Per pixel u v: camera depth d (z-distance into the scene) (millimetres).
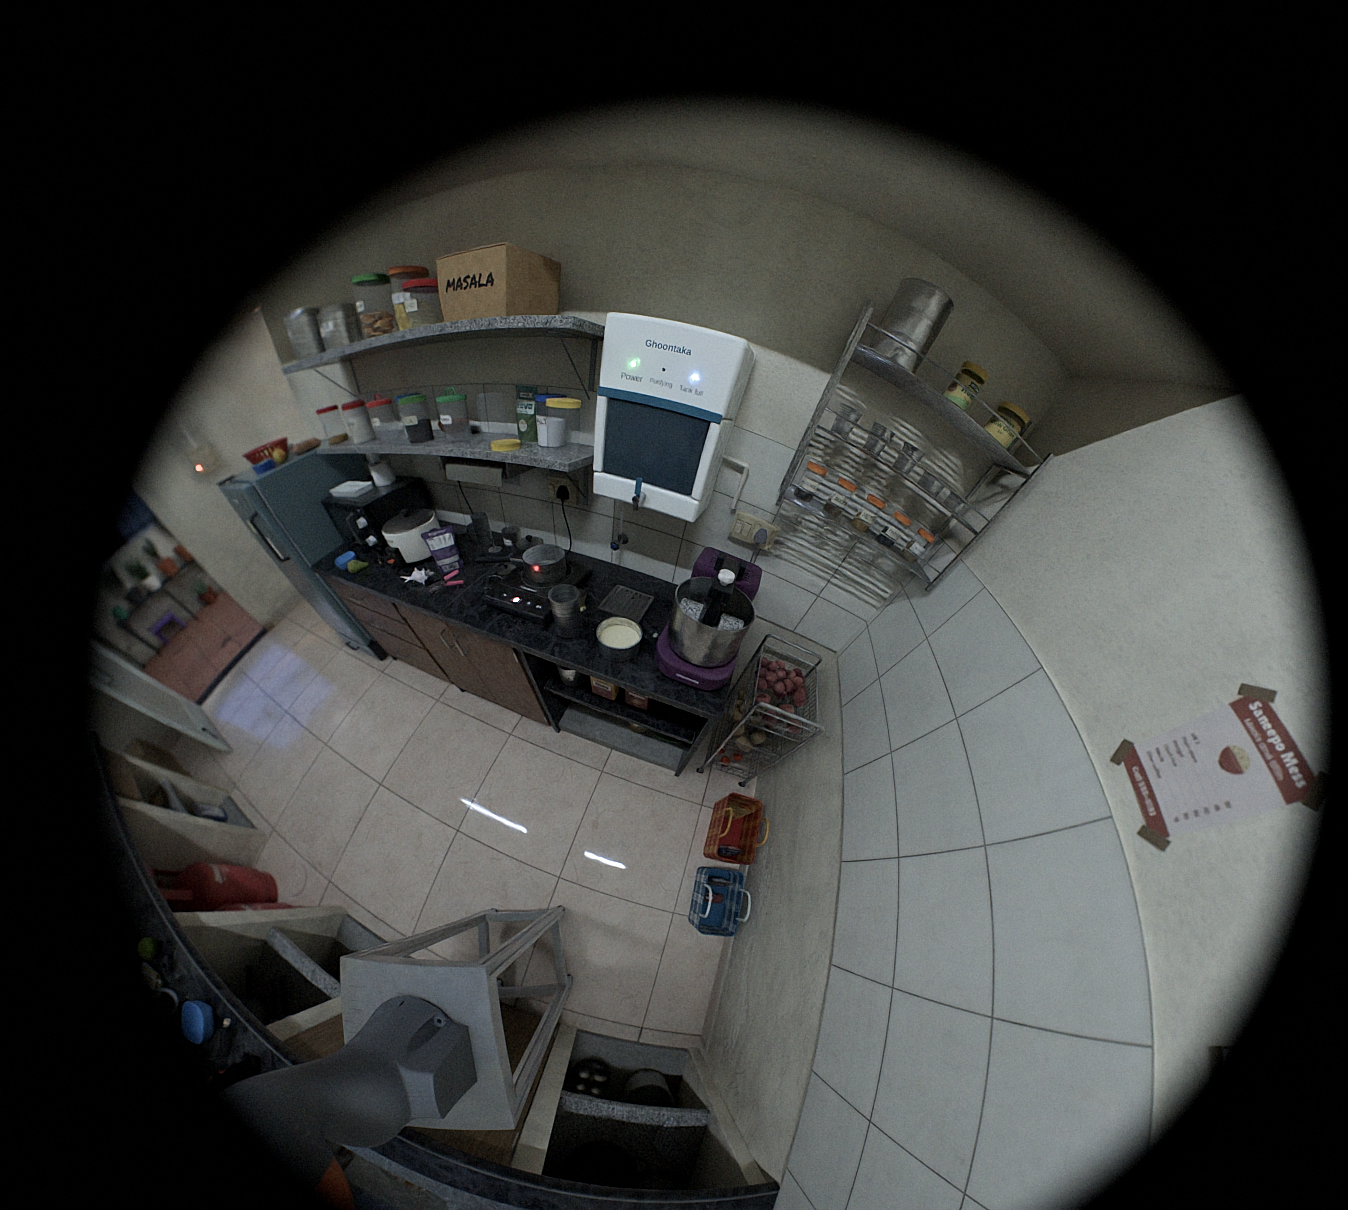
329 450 435
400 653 1196
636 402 474
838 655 1217
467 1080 213
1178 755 119
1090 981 122
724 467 723
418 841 978
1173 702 133
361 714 1118
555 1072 508
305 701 973
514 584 834
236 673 741
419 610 752
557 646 831
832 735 1071
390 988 265
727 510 843
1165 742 138
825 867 799
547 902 1070
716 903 1283
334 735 994
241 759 621
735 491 782
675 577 1125
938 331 233
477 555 939
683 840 1416
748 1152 332
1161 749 142
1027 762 341
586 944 1025
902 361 302
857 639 1091
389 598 725
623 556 1082
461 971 345
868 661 967
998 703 430
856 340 286
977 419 394
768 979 766
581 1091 593
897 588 892
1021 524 412
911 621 778
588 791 1401
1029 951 214
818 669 1380
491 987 362
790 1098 392
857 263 205
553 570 847
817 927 699
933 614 684
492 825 1156
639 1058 776
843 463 631
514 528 941
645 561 1085
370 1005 226
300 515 508
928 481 508
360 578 704
